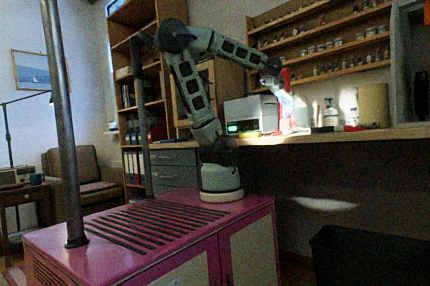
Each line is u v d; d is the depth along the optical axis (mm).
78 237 713
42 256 721
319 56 1488
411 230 1314
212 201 1010
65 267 599
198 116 982
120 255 627
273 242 1020
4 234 2034
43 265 710
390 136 795
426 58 1123
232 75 1770
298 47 1602
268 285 978
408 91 1080
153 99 2444
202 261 722
